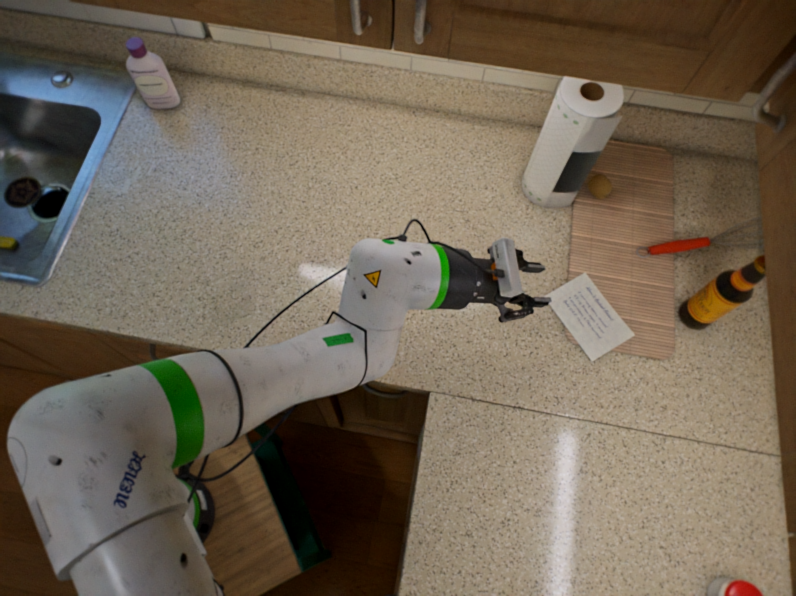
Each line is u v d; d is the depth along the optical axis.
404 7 0.672
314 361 0.776
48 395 0.558
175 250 1.134
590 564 0.926
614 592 0.910
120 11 1.186
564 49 0.685
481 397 1.028
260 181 1.199
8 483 1.826
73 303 1.088
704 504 0.963
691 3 0.604
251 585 1.056
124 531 0.511
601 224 1.164
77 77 1.296
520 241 1.151
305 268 1.122
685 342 1.073
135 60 1.141
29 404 0.554
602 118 0.929
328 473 1.850
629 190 1.196
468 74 1.174
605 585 0.914
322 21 0.713
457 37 0.698
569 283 1.110
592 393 1.034
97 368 1.600
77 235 1.144
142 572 0.498
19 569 1.732
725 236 1.162
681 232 1.164
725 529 0.949
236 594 1.050
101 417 0.550
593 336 1.070
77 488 0.512
